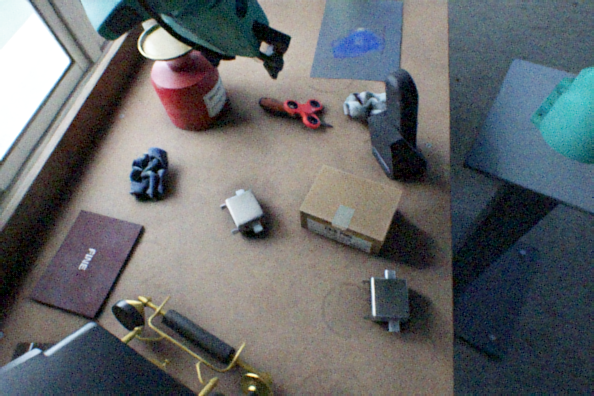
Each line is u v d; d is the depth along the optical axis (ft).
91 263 1.829
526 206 2.868
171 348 1.611
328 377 1.498
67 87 2.678
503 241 3.359
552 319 4.194
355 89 2.295
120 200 2.033
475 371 4.003
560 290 4.344
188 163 2.120
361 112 2.058
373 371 1.495
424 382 1.459
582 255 4.526
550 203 2.715
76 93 2.720
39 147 2.473
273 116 2.243
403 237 1.773
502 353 4.030
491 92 5.973
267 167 2.055
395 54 2.413
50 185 2.013
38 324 1.720
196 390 1.518
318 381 1.494
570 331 4.116
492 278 4.444
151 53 1.866
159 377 1.197
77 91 2.729
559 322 4.172
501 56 6.361
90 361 1.191
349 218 1.646
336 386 1.480
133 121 2.331
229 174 2.054
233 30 1.223
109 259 1.831
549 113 2.300
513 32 6.637
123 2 0.994
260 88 2.376
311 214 1.676
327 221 1.664
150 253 1.853
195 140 2.203
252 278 1.738
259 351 1.572
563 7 6.855
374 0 2.726
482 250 3.647
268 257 1.784
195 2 1.125
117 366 1.197
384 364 1.504
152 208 1.987
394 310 1.514
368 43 2.486
